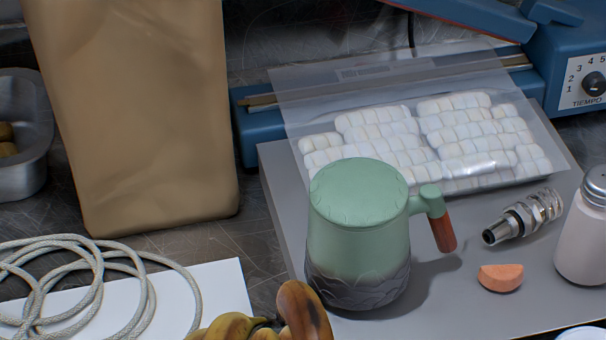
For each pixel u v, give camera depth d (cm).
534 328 79.4
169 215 91.4
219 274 88.0
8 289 86.2
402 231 75.7
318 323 72.2
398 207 73.5
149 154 87.9
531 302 81.4
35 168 92.4
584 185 76.9
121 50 81.0
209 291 86.5
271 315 85.1
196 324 83.0
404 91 99.4
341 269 75.8
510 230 84.6
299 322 72.6
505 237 84.6
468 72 101.2
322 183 74.8
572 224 79.4
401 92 99.3
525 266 84.4
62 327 83.0
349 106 97.3
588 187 76.4
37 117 93.4
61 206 93.9
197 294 85.3
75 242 89.7
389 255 75.7
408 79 99.6
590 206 77.3
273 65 111.6
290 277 87.2
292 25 108.4
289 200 89.3
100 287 85.6
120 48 80.9
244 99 97.6
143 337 82.5
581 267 81.0
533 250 85.8
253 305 85.8
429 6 92.4
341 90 97.9
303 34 109.7
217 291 86.5
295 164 93.0
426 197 77.0
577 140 103.7
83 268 87.6
